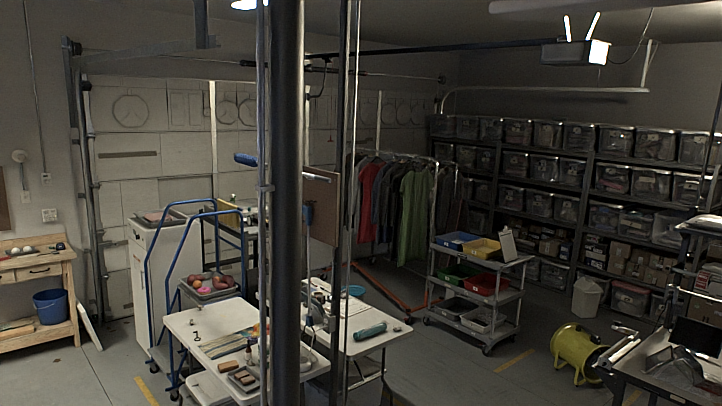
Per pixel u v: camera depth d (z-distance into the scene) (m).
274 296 1.154
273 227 1.113
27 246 4.046
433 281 4.778
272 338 1.188
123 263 4.746
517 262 4.173
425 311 4.919
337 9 4.065
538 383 4.032
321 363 2.859
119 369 3.986
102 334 4.539
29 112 4.019
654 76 5.497
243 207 4.394
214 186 5.203
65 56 4.099
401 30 5.150
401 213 5.067
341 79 2.523
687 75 5.254
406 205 4.926
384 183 5.005
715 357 2.738
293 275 1.143
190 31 4.738
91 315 4.695
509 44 3.629
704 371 2.645
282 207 1.093
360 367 3.572
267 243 5.821
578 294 5.308
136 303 4.207
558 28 4.587
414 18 4.357
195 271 4.081
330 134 6.092
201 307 3.473
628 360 2.728
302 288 3.666
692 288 4.961
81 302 4.611
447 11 3.951
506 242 4.339
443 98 7.279
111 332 4.583
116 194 4.562
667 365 2.691
